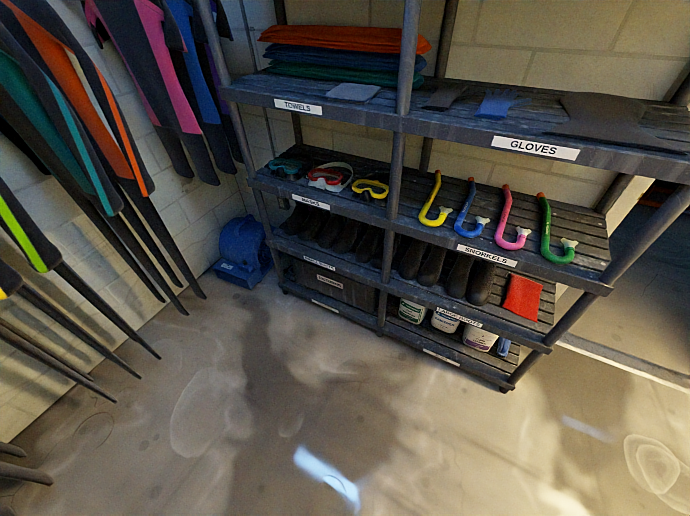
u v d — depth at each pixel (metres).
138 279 1.804
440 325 1.682
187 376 1.689
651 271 2.133
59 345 1.539
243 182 2.214
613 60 0.912
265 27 1.368
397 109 0.881
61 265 1.006
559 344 1.759
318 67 1.163
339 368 1.696
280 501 1.288
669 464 1.340
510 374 1.540
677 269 2.139
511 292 1.363
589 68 0.949
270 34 1.133
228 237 2.018
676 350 1.714
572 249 0.989
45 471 1.389
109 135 1.025
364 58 1.048
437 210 1.206
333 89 1.003
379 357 1.736
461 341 1.663
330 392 1.604
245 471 1.367
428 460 1.377
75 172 1.004
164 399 1.604
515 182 1.282
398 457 1.388
